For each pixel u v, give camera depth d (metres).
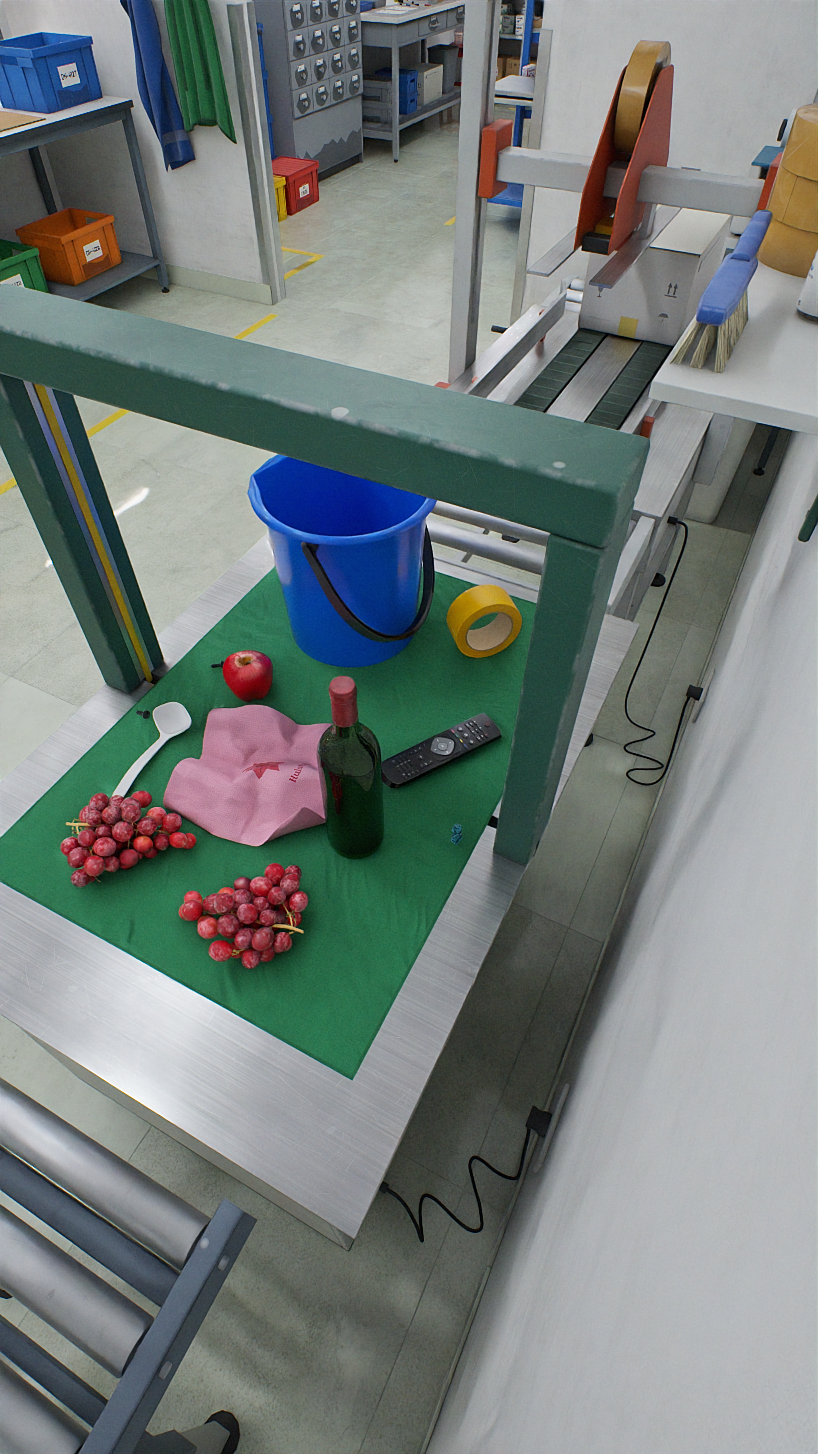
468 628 1.165
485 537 1.443
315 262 4.552
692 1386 0.227
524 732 0.791
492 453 0.585
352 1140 0.769
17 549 2.691
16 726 2.151
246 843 0.991
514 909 1.785
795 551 0.932
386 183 5.620
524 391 1.838
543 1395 0.438
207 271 4.172
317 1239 1.362
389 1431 1.197
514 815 0.907
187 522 2.801
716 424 1.722
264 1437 1.192
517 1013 1.626
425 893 0.950
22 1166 0.813
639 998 0.723
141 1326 0.688
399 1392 1.227
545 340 2.026
